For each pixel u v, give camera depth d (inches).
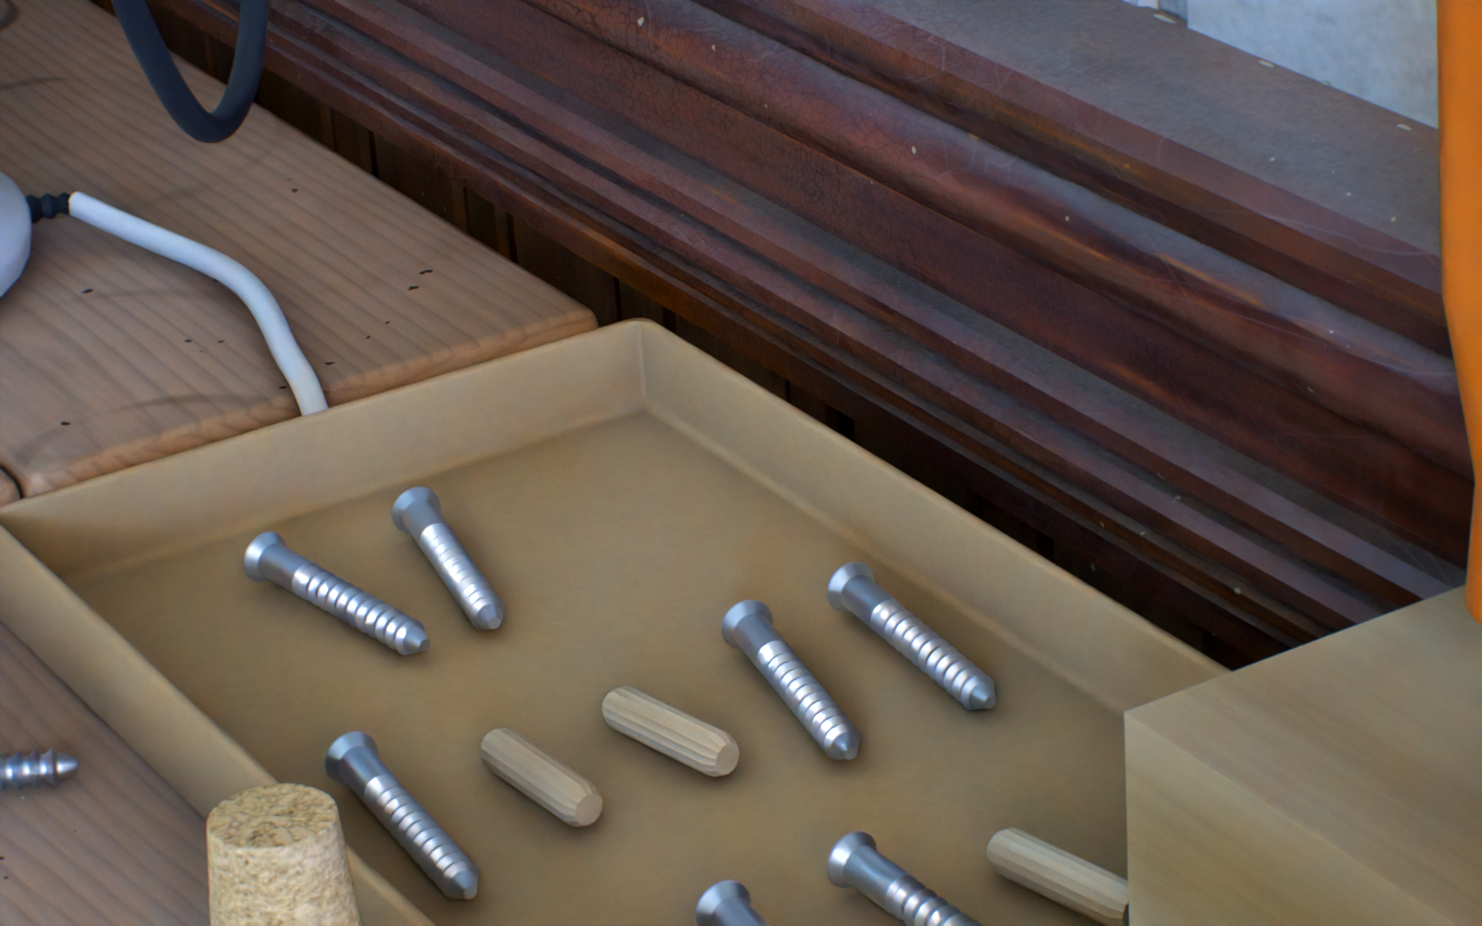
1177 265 27.52
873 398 32.86
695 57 32.64
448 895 25.62
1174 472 28.77
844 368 32.98
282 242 36.85
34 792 27.67
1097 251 28.25
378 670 28.71
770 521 30.53
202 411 33.45
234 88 31.60
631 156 34.97
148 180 38.56
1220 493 28.33
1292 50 27.66
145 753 27.77
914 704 27.74
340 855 21.60
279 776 27.38
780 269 33.55
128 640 29.39
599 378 32.33
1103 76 28.17
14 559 29.22
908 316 31.47
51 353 34.79
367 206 37.55
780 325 33.76
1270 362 26.80
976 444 31.46
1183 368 28.56
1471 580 20.53
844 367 32.98
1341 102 27.12
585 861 26.09
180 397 33.74
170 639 29.36
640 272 35.89
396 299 35.42
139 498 30.42
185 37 44.57
